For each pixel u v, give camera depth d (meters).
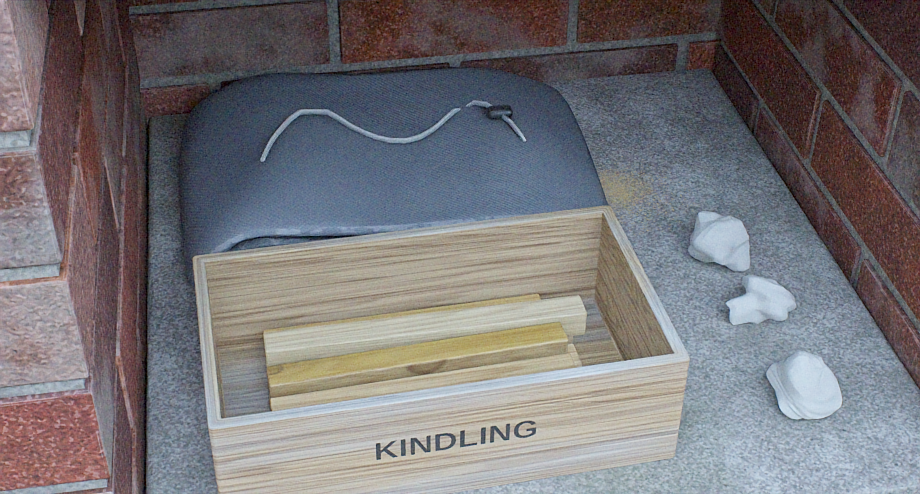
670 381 0.838
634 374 0.828
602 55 1.275
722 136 1.200
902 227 0.949
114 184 0.896
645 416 0.853
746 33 1.203
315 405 0.796
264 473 0.812
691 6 1.259
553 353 0.911
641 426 0.858
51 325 0.652
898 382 0.944
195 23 1.180
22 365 0.664
